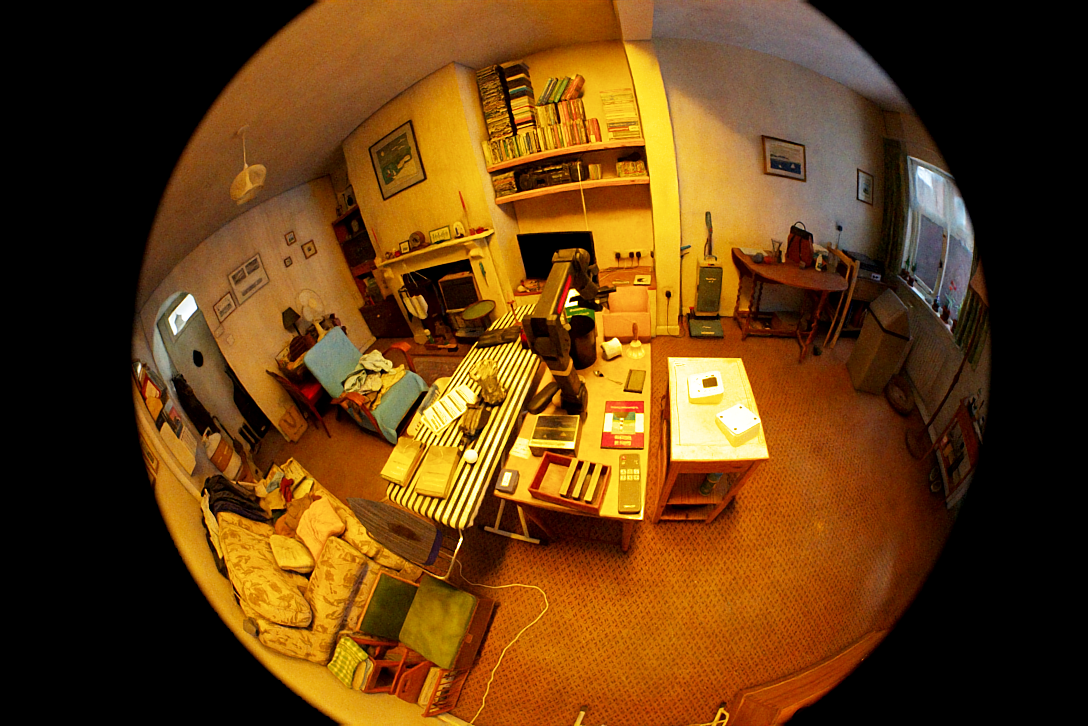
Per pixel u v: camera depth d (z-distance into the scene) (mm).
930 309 581
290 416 1928
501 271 2229
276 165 968
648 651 617
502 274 2246
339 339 1907
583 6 575
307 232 2151
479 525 1263
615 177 1777
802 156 1173
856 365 1307
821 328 1939
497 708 381
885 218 938
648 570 961
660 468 1286
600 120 1596
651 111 1234
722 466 717
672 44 935
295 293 2154
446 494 678
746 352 1956
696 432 767
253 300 1558
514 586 992
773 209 1617
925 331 679
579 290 801
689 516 1067
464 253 2150
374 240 2279
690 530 1068
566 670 594
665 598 823
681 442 753
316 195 2110
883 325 922
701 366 984
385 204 1981
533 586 982
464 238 1942
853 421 1119
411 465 762
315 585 471
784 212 1587
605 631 749
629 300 1339
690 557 955
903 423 812
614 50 1112
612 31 902
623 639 698
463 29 652
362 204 2007
